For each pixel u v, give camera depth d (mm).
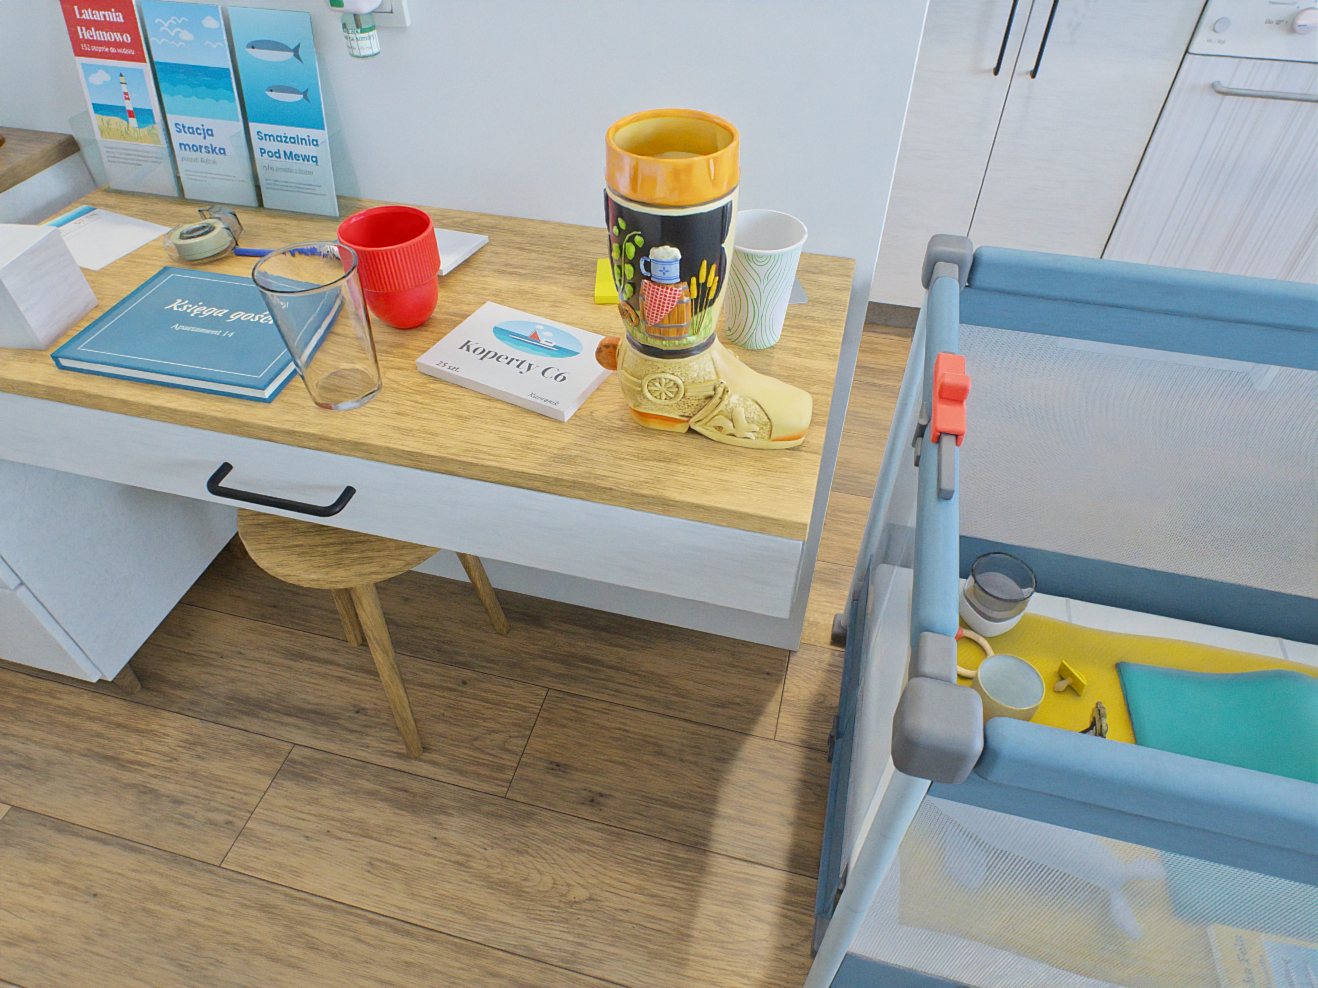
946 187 1824
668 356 635
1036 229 1838
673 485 657
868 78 787
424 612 1507
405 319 791
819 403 731
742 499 646
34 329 775
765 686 1395
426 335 808
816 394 740
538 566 758
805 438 697
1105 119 1655
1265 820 479
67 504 1159
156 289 837
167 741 1326
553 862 1189
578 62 845
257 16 883
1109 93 1622
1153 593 1217
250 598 1531
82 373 765
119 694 1387
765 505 641
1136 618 1212
